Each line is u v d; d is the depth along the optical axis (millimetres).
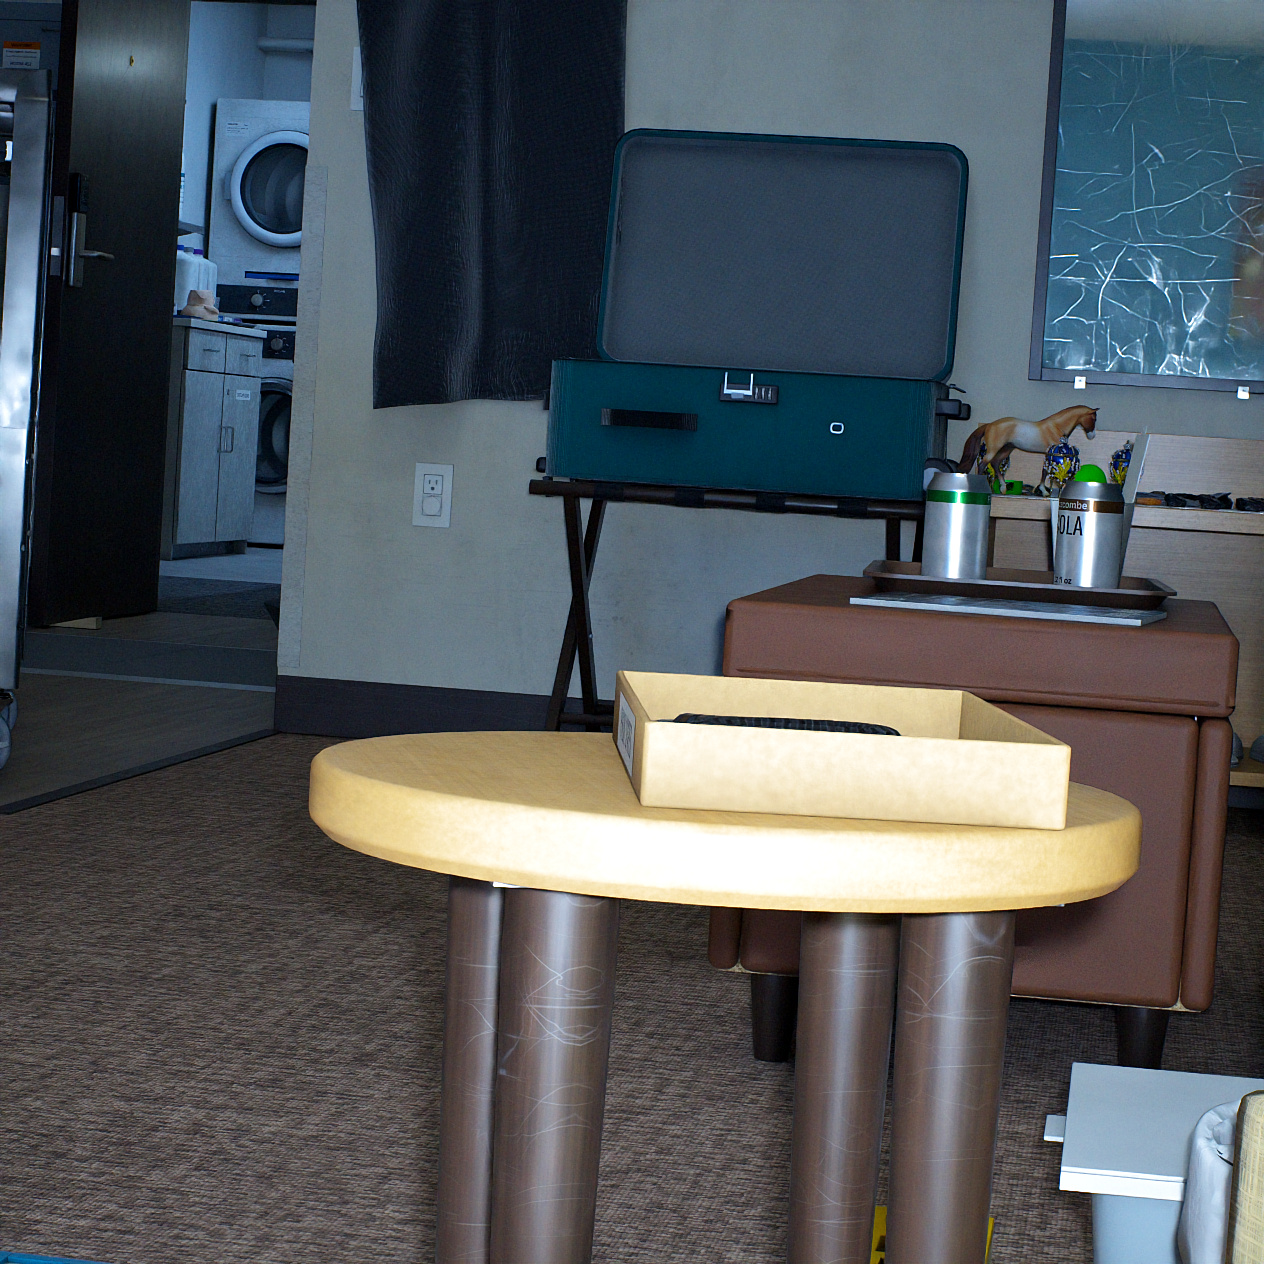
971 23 5395
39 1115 2471
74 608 8114
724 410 4912
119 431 8371
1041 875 1081
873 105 5429
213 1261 2076
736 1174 2423
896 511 4870
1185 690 2760
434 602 5598
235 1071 2688
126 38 8189
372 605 5617
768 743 1077
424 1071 2739
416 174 5425
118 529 8422
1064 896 1096
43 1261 2025
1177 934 2770
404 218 5432
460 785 1108
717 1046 2940
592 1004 1099
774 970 2831
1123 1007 2824
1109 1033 3136
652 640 5538
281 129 13660
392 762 1170
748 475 4911
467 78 5441
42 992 2993
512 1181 1104
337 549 5622
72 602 8095
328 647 5634
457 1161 1251
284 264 13686
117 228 8232
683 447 4925
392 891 3795
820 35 5438
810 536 5483
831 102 5441
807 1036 1280
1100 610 2934
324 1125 2502
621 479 4944
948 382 5432
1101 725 2770
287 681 5637
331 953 3321
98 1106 2517
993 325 5414
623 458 4941
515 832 1057
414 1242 2158
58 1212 2176
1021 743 1082
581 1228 1108
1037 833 1081
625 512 5534
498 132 5470
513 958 1101
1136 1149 1711
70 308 7916
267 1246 2123
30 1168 2297
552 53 5423
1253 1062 3026
